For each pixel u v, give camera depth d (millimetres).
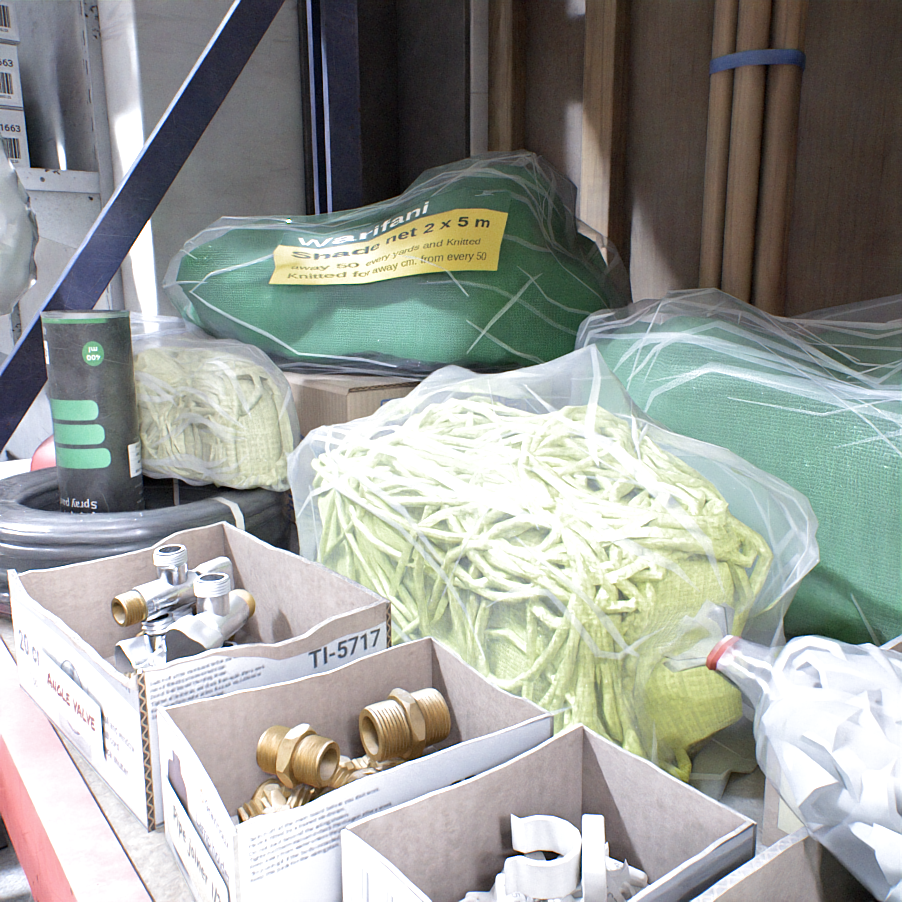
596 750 390
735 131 810
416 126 1411
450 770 376
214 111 1117
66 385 691
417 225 811
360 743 472
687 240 1101
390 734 403
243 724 431
